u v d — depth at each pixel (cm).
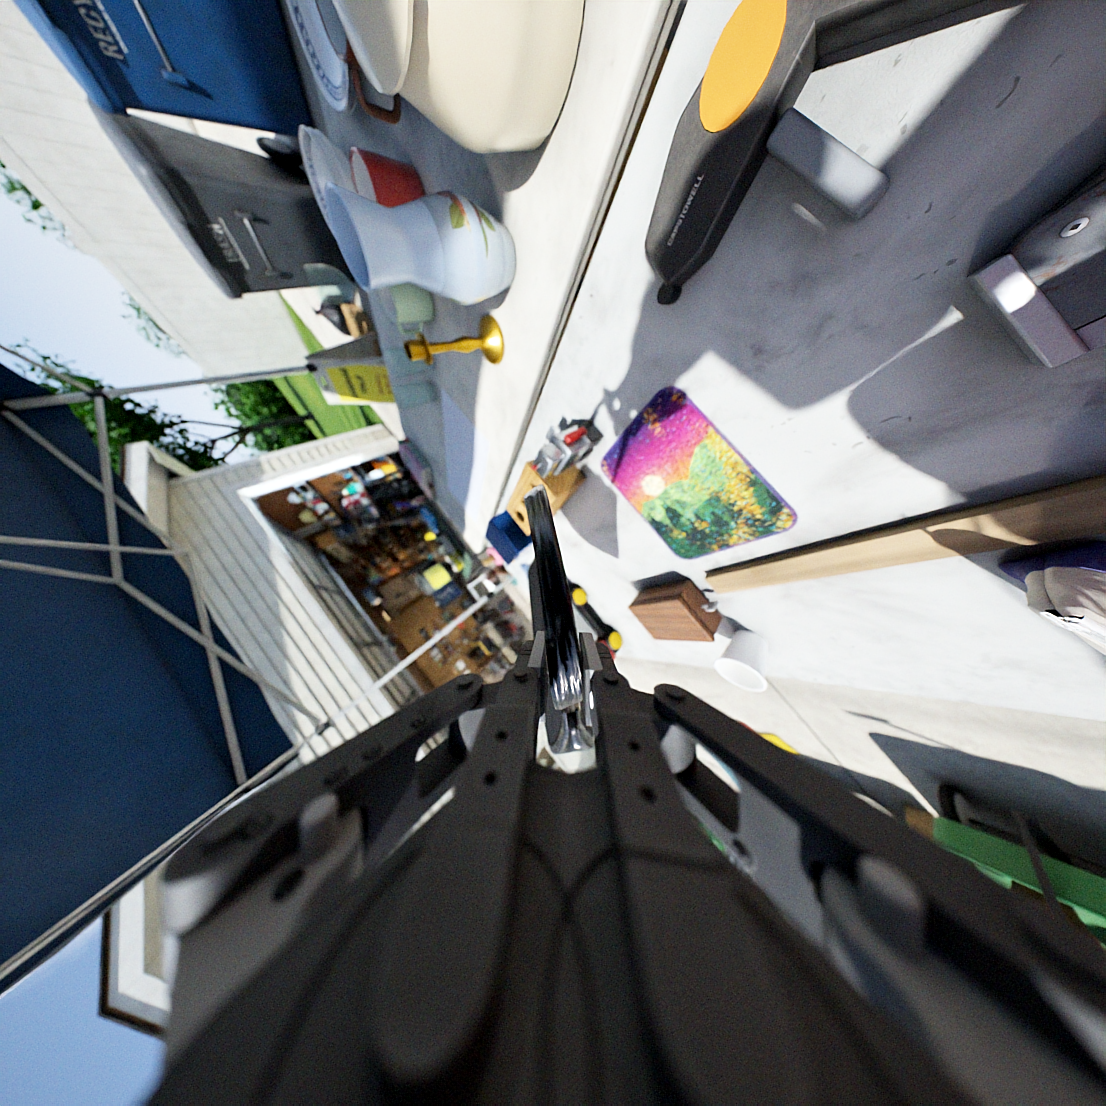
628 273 28.9
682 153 19.9
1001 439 18.6
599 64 22.4
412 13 16.8
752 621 42.0
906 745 99.9
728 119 17.6
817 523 28.9
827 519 28.1
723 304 24.9
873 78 15.4
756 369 25.7
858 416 22.7
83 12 97.3
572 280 34.6
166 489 269.3
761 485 30.7
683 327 28.0
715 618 44.2
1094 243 12.9
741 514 34.1
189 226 142.9
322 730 114.7
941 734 89.3
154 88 114.2
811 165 16.8
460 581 785.7
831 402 23.4
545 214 31.5
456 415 76.6
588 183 27.2
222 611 250.3
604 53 21.9
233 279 168.3
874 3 13.2
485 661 775.9
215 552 265.6
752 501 32.3
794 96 16.8
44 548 101.3
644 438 38.1
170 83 115.6
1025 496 18.9
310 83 133.4
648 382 33.6
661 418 34.8
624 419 38.8
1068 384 16.1
